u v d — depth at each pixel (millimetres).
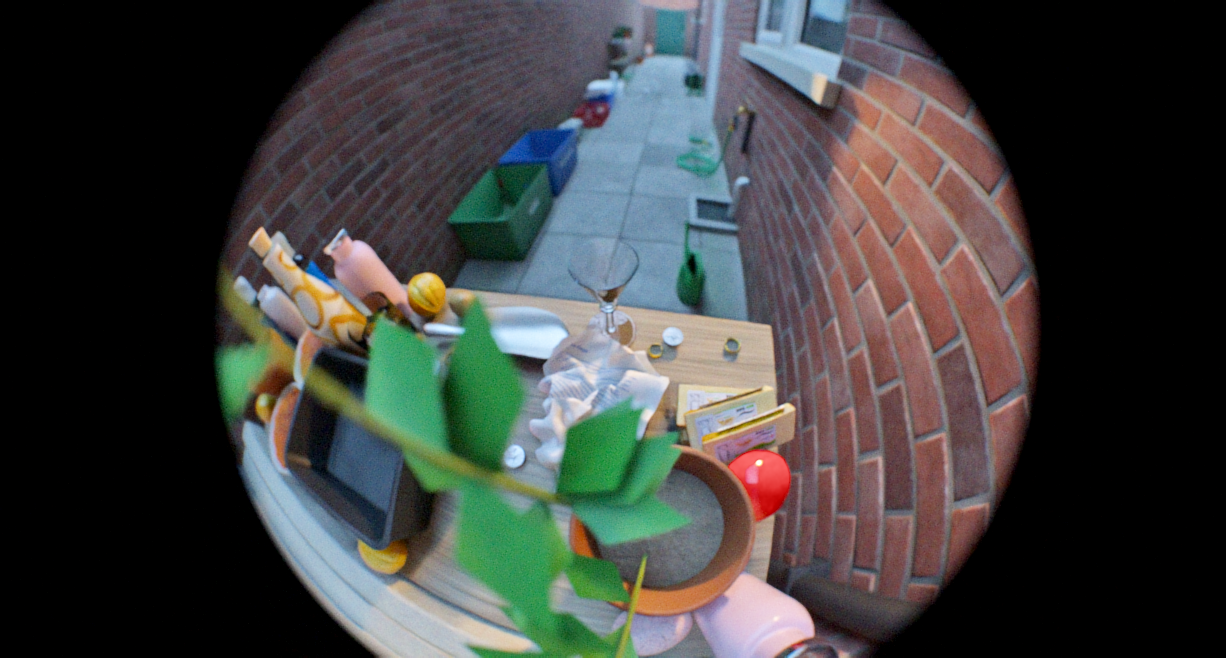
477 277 1450
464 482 66
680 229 1609
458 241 1415
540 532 61
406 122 794
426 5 491
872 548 265
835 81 424
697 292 1171
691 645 172
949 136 172
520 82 1521
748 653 82
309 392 241
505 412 77
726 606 130
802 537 487
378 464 268
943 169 210
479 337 80
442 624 148
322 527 177
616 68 3933
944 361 240
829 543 384
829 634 191
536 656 51
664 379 307
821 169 621
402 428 61
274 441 195
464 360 78
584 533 173
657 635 151
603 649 73
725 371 346
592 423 110
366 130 614
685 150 2196
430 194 1105
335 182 569
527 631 75
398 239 972
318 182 496
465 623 167
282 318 272
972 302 189
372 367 68
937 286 262
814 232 691
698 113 2835
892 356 365
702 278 1133
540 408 325
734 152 1685
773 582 399
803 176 737
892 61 221
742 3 1029
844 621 172
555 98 2132
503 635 171
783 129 858
